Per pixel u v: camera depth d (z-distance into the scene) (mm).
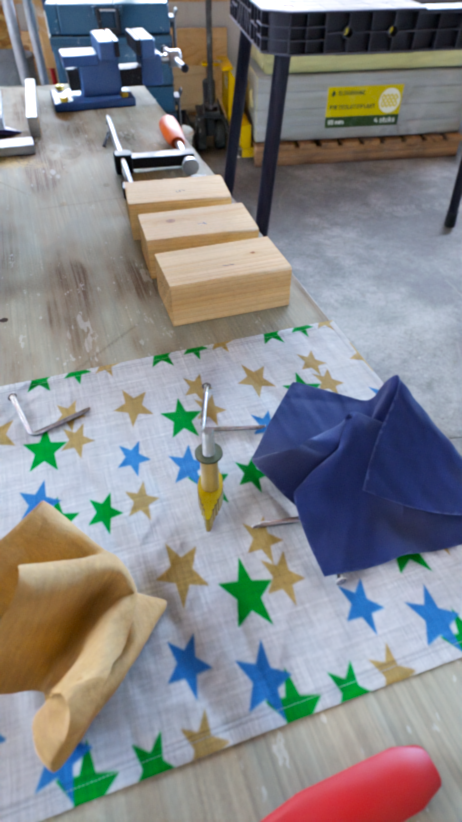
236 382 466
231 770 264
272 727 276
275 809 245
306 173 3016
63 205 720
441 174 3010
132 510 370
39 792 257
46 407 442
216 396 453
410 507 369
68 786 258
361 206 2713
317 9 1341
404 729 277
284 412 438
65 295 564
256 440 417
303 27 1354
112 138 857
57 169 808
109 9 1264
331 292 2143
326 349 500
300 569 339
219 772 263
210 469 348
